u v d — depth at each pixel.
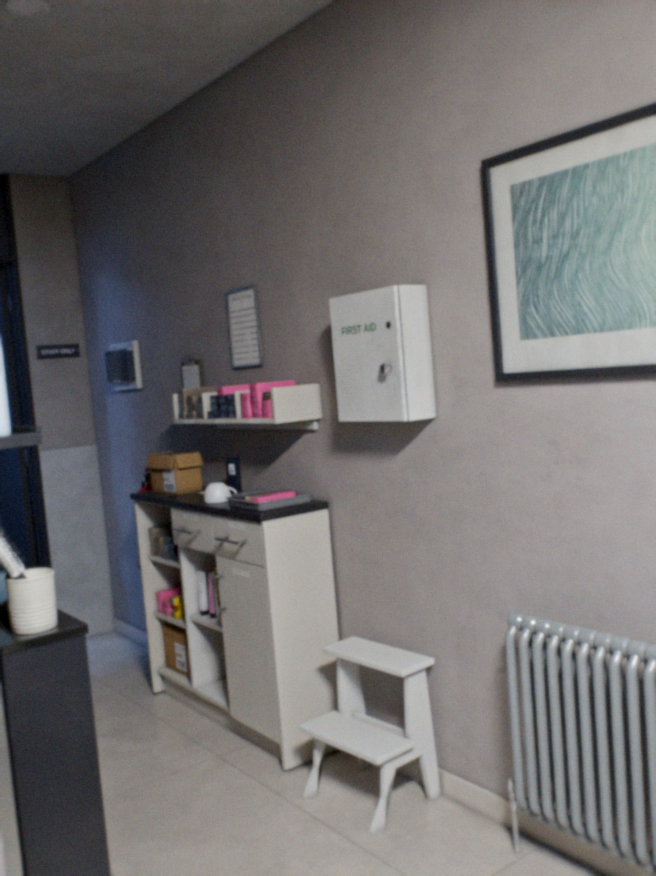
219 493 3.272
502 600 2.447
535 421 2.279
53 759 1.675
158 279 3.980
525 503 2.338
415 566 2.737
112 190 4.283
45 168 4.497
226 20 2.835
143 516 3.783
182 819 2.714
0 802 1.594
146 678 4.058
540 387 2.253
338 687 2.891
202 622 3.438
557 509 2.252
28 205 4.590
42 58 3.024
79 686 1.705
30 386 4.605
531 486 2.315
